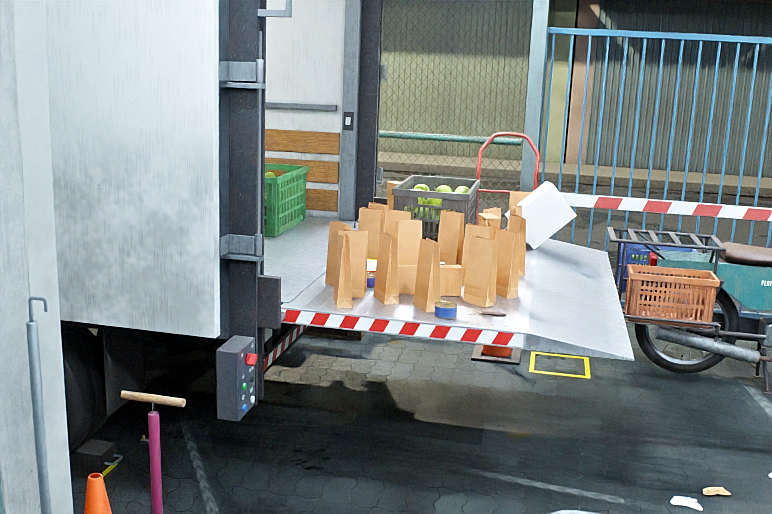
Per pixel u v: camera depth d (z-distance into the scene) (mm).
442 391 4245
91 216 2698
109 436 3580
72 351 3191
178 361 4505
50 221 1661
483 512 3096
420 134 5678
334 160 4482
